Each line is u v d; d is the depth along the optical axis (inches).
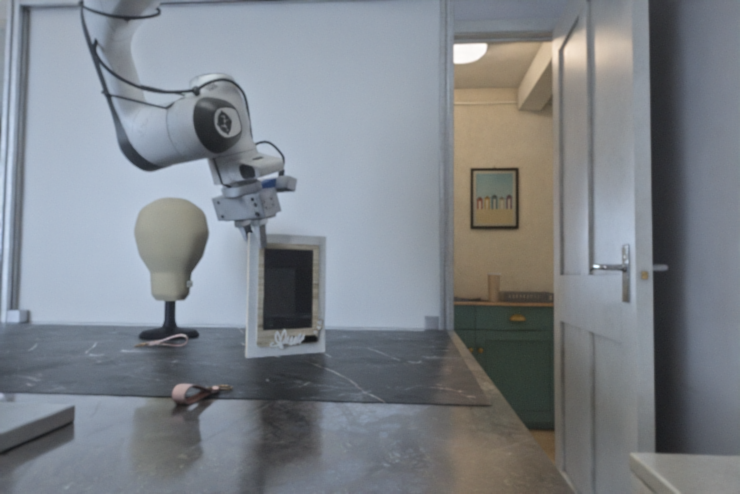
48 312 63.24
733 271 50.52
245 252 61.79
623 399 54.64
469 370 33.30
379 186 60.98
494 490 14.87
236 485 15.04
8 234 62.43
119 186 63.33
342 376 30.95
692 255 57.99
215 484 15.10
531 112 150.63
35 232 63.85
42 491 14.50
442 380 30.06
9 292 62.47
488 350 135.26
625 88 54.45
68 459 16.99
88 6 28.22
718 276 53.01
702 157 56.09
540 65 124.06
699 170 56.67
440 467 16.60
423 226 60.38
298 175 61.75
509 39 90.70
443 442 19.08
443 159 58.99
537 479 15.70
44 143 64.31
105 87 30.93
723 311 52.11
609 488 60.48
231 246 61.95
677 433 61.05
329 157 61.58
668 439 63.19
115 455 17.40
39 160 64.25
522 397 134.03
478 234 150.16
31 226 63.92
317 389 27.41
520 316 134.13
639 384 50.98
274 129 62.24
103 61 30.06
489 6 89.49
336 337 49.90
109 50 29.81
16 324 59.07
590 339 66.80
